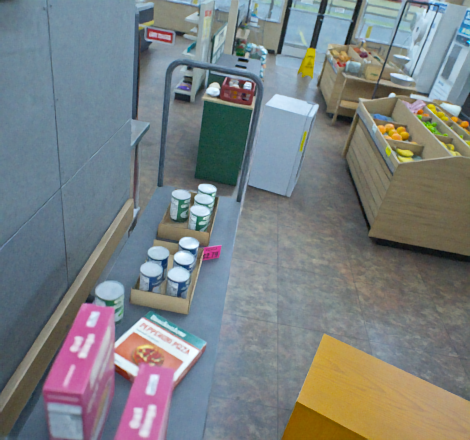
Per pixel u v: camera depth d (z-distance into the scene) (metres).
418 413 1.646
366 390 1.698
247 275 3.000
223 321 2.580
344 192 4.471
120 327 1.144
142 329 1.107
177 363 1.035
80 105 1.498
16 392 1.328
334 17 10.377
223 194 3.971
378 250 3.592
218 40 4.128
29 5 1.062
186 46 9.849
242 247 3.285
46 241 1.435
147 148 4.566
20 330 1.368
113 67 1.762
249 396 2.163
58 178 1.433
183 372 1.024
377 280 3.219
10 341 1.313
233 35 6.045
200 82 6.638
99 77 1.627
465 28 8.051
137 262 1.388
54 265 1.544
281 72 9.181
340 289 3.046
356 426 1.551
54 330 1.553
